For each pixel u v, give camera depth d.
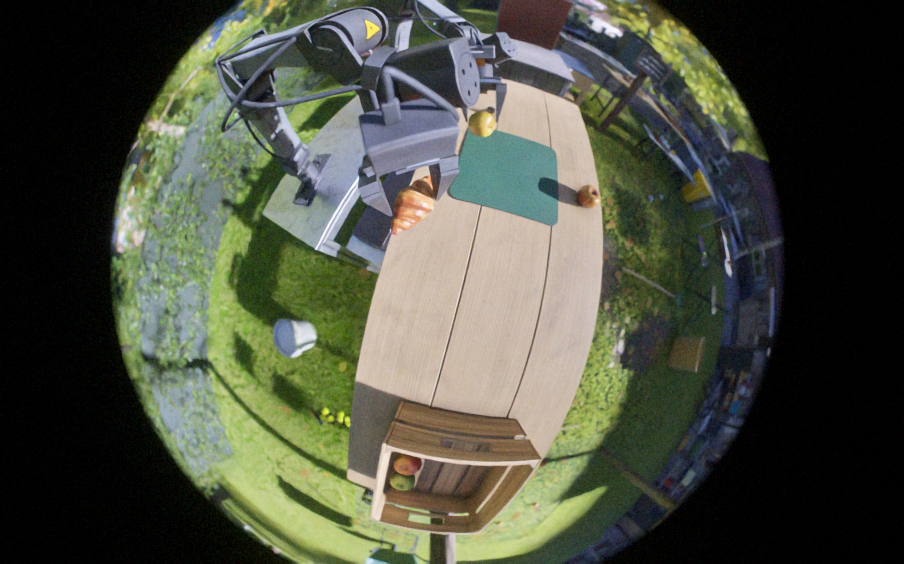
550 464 0.884
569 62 1.036
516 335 0.407
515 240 0.448
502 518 0.683
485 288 0.427
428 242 0.445
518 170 0.482
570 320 0.412
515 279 0.430
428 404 0.375
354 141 0.483
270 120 0.179
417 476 0.316
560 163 0.498
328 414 0.974
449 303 0.420
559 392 0.376
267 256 1.178
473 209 0.461
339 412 0.969
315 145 0.488
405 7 0.167
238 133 0.963
